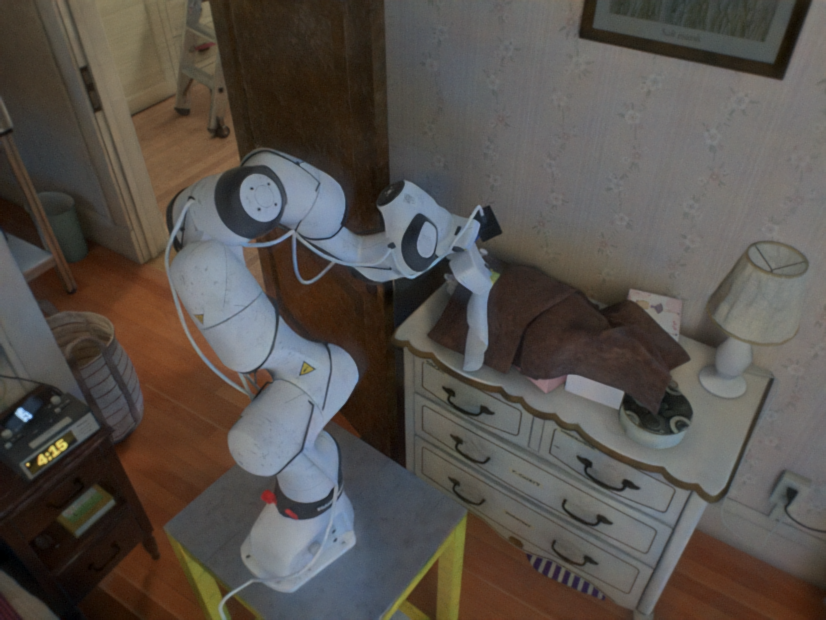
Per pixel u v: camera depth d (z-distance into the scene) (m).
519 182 1.805
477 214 1.409
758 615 1.979
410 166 1.978
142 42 4.227
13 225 3.444
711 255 1.628
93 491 1.862
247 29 1.820
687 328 1.785
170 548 2.133
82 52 2.578
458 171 1.894
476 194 1.907
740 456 1.465
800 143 1.379
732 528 2.095
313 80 1.628
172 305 2.990
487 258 1.713
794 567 2.048
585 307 1.587
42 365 1.782
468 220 1.339
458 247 1.339
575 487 1.669
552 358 1.499
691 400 1.570
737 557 2.114
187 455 2.396
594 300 1.832
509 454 1.753
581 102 1.582
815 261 1.501
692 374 1.631
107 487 1.904
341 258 1.305
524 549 2.005
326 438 1.172
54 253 2.889
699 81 1.415
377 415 2.209
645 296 1.676
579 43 1.505
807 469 1.838
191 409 2.552
